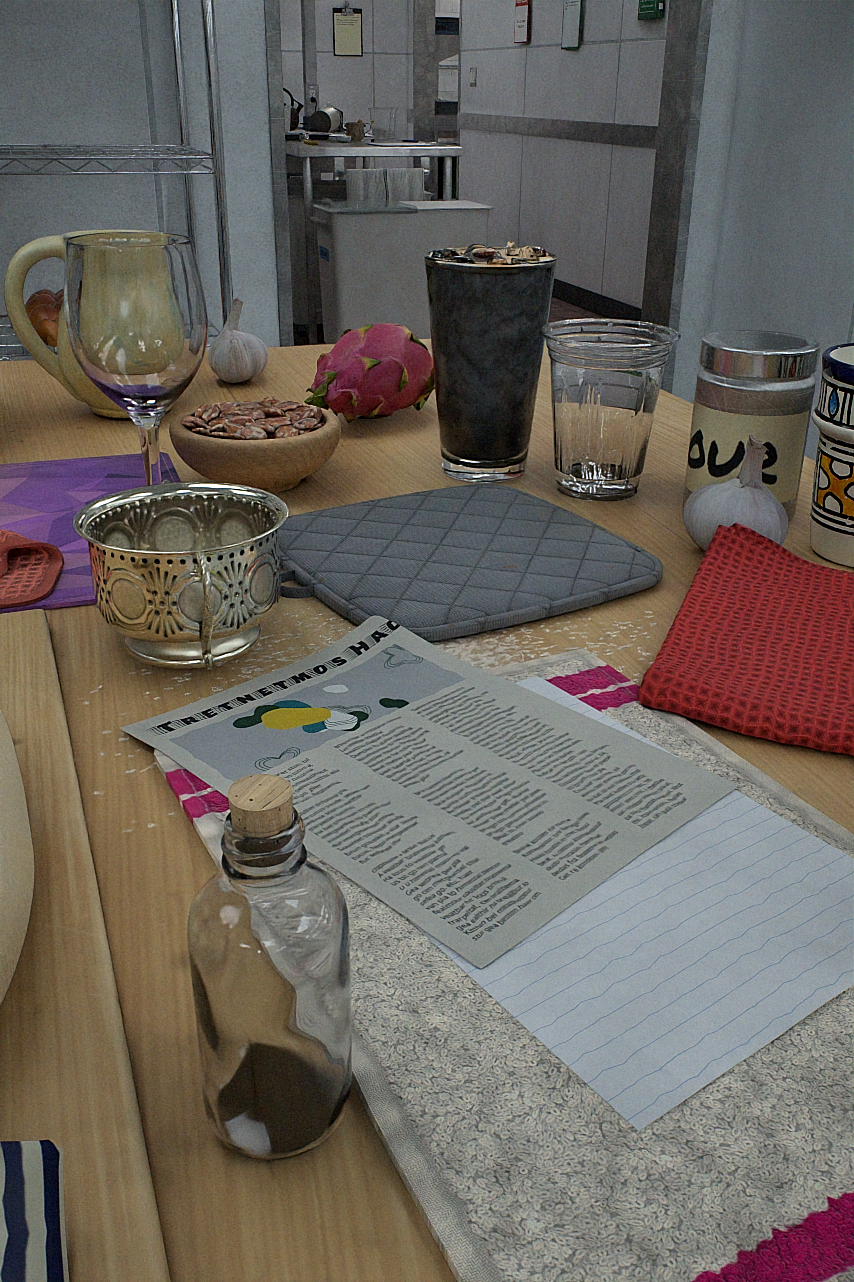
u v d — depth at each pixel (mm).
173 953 367
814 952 363
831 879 398
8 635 547
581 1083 316
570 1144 298
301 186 6127
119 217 2693
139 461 831
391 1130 301
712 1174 290
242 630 539
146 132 2639
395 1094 312
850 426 634
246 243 2808
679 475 828
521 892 388
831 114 2715
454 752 468
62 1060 311
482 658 557
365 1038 330
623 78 5920
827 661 534
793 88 2832
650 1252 271
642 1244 273
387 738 477
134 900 390
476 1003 343
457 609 583
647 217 5869
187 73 2616
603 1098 311
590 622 598
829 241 2777
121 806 441
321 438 756
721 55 3001
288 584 638
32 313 2363
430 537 676
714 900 385
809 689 509
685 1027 334
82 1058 311
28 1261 245
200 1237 277
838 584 619
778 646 548
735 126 3073
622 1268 267
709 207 3165
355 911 379
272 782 272
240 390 1041
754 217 3045
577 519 708
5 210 2611
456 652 563
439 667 539
